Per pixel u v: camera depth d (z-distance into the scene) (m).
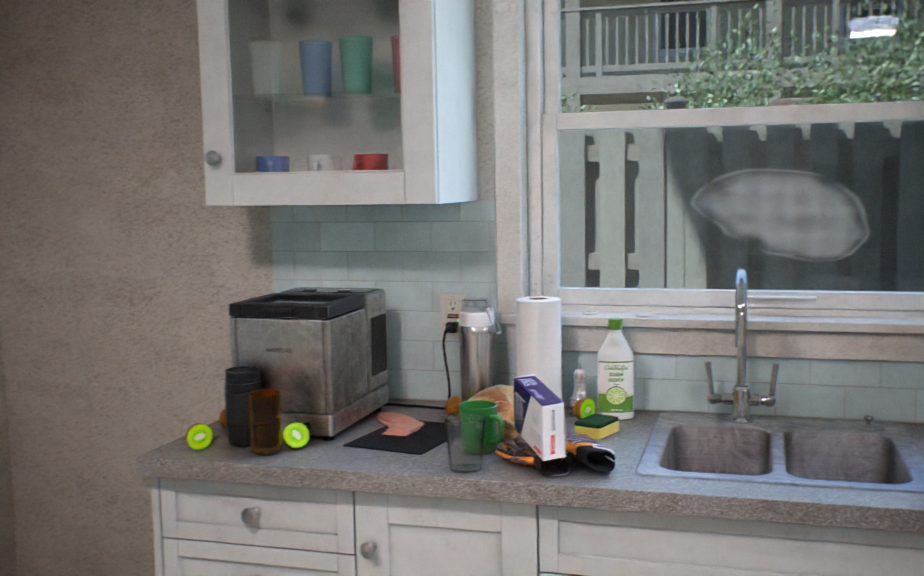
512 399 2.173
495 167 2.418
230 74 2.237
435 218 2.485
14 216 2.822
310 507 2.020
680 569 1.820
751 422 2.247
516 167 2.404
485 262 2.463
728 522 1.788
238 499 2.063
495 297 2.465
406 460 2.001
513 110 2.391
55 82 2.740
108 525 2.847
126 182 2.713
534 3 2.420
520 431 1.950
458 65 2.276
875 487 1.768
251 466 1.992
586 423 2.147
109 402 2.803
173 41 2.630
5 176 2.816
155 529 2.116
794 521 1.717
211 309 2.684
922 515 1.659
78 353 2.813
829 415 2.281
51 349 2.836
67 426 2.849
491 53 2.405
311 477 1.958
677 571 1.822
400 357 2.550
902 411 2.238
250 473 1.994
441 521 1.937
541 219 2.476
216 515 2.081
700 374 2.350
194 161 2.651
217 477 2.015
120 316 2.763
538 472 1.905
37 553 2.925
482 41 2.408
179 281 2.702
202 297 2.688
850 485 1.782
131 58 2.669
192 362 2.717
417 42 2.108
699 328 2.309
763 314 2.352
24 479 2.909
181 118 2.648
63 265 2.796
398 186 2.153
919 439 2.094
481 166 2.441
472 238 2.465
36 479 2.898
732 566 1.802
